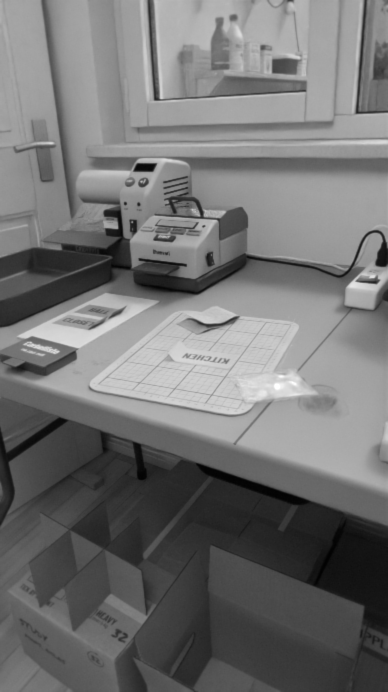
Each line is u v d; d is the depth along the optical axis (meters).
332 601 0.908
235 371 0.693
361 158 1.037
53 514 1.553
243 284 1.044
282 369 0.699
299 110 1.170
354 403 0.612
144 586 1.062
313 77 1.129
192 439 0.572
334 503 0.505
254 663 1.061
